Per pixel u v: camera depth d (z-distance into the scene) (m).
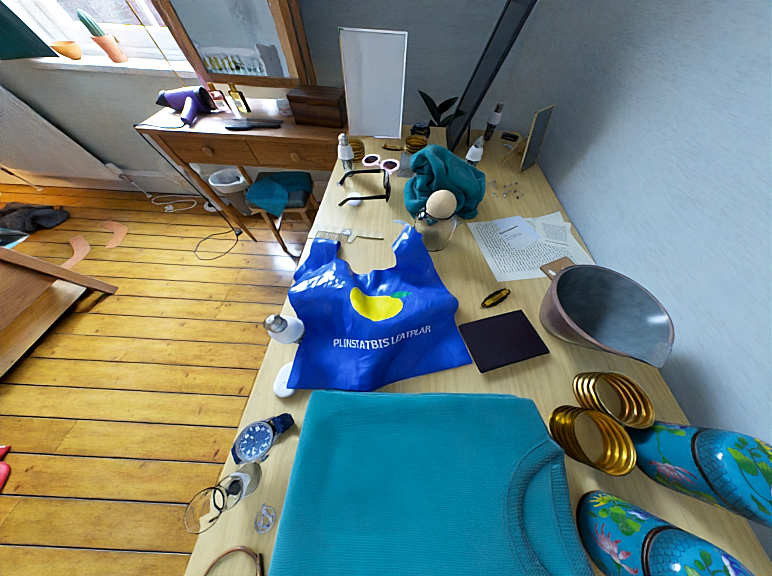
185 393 0.970
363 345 0.312
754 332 0.277
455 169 0.461
